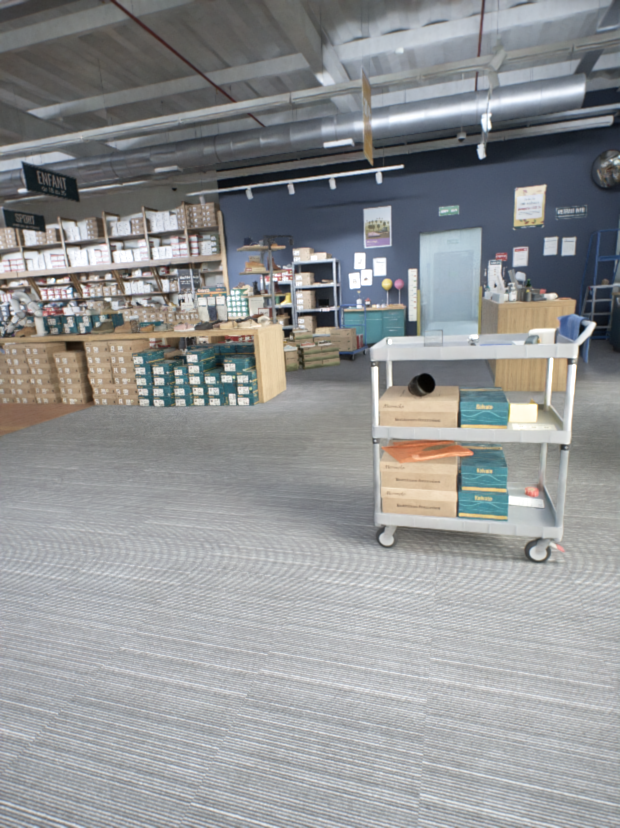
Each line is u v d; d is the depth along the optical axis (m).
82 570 2.088
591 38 4.859
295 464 3.258
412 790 1.091
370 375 6.591
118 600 1.860
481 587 1.812
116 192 9.871
